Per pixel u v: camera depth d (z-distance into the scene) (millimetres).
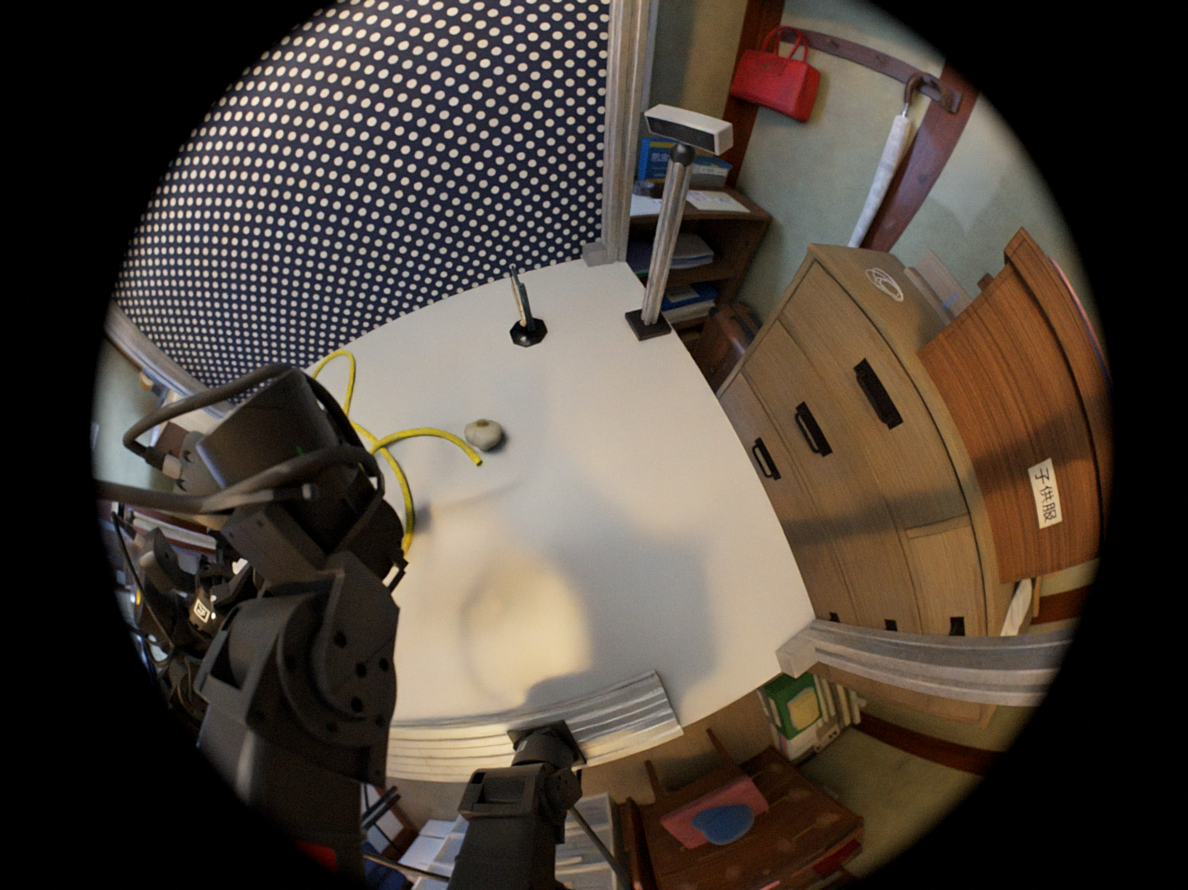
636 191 675
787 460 637
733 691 259
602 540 333
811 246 358
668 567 323
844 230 537
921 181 234
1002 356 129
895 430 334
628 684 258
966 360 191
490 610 296
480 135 246
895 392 317
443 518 334
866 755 464
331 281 320
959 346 196
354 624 67
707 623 296
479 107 206
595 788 706
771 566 321
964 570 202
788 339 513
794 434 589
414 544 319
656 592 311
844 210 498
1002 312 109
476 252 427
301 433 75
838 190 475
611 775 742
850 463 449
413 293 437
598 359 429
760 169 671
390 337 447
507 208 375
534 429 384
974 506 191
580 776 211
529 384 410
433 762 179
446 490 348
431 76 134
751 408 717
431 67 121
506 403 398
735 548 331
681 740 819
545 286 492
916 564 308
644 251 924
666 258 331
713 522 344
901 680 114
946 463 244
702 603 306
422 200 298
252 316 252
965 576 198
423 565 310
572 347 437
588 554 327
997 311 116
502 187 337
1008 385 128
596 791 697
